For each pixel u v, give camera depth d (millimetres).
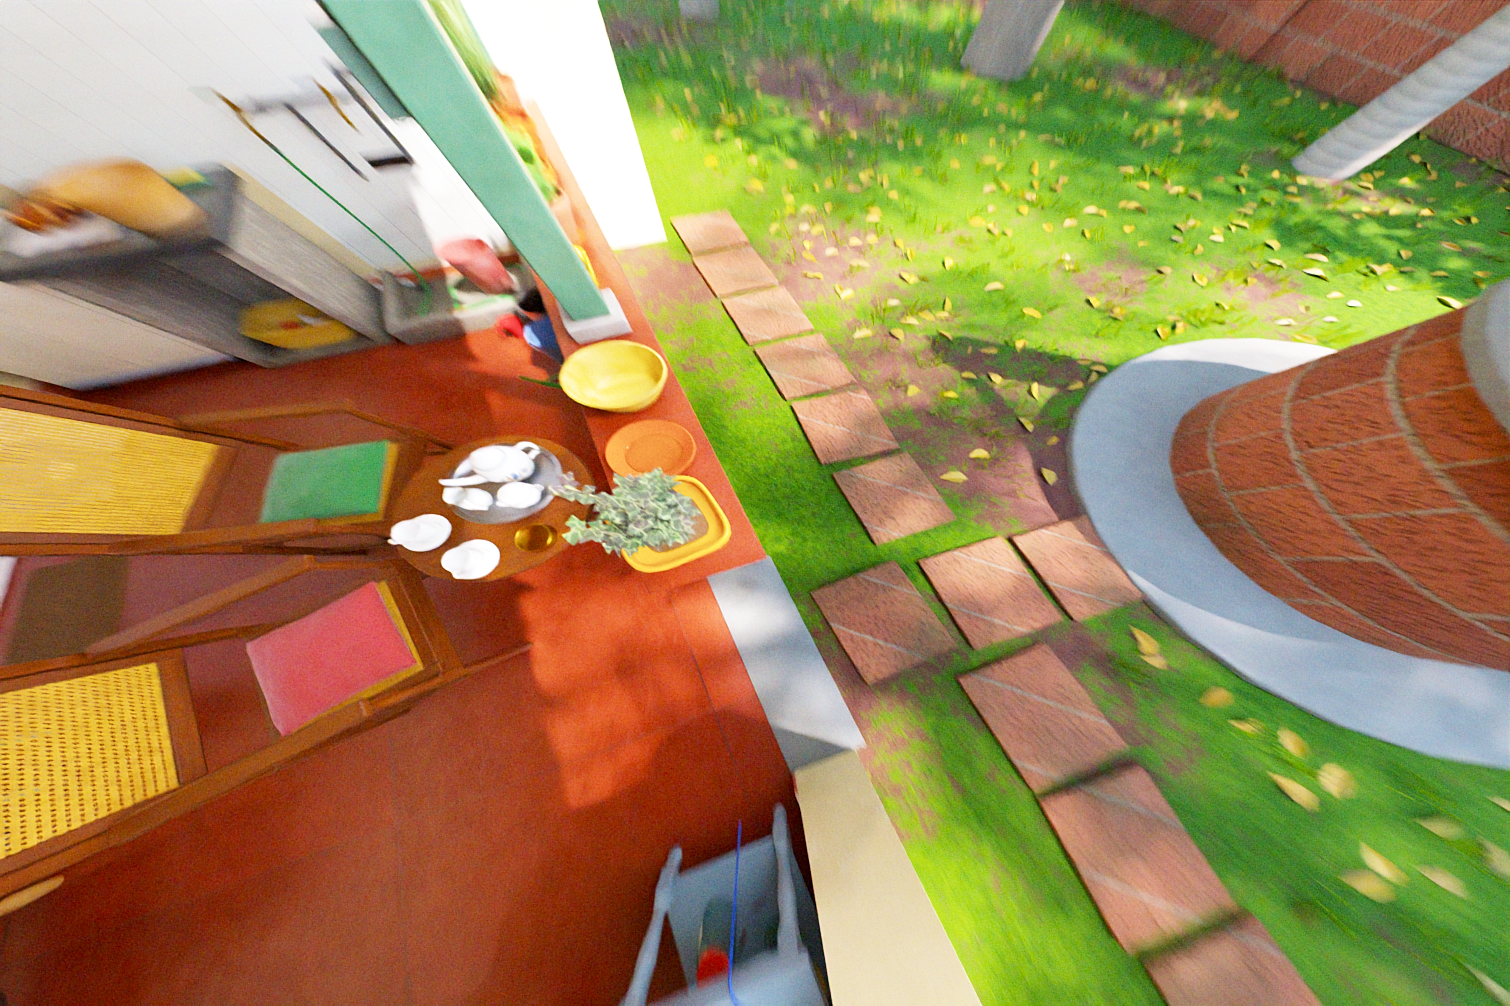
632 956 1018
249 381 1816
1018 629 1345
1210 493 1421
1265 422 1318
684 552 585
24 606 1373
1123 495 1536
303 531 897
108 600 1385
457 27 1048
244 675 1292
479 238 1836
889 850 808
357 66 436
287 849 1105
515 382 1825
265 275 1440
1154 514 1498
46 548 812
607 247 1111
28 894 1020
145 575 1430
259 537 893
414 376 1836
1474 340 925
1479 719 1215
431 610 1077
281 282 1481
